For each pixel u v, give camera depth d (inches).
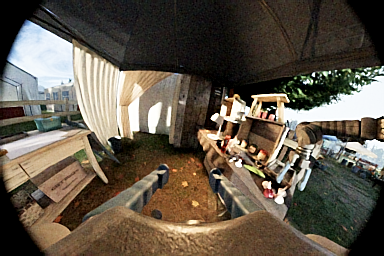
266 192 7.28
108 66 22.73
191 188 29.99
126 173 25.94
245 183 11.59
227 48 30.85
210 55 38.11
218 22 16.57
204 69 52.97
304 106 53.63
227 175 17.66
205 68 51.54
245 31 14.68
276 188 8.17
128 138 59.69
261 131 27.64
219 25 18.04
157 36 22.79
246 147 29.85
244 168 16.89
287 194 5.68
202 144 41.09
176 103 62.47
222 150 26.29
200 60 43.38
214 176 3.63
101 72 19.74
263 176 12.10
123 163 30.98
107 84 27.73
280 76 19.44
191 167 46.99
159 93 76.41
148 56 35.88
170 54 37.32
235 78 54.06
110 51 18.30
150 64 43.68
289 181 8.32
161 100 79.70
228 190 2.08
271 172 12.38
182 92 54.39
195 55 39.00
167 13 11.79
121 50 23.02
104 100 28.57
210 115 65.69
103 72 20.98
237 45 24.54
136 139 63.28
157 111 81.85
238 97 38.23
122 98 45.46
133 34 17.35
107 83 27.45
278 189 7.36
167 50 33.69
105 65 20.01
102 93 25.75
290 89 65.38
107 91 29.57
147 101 75.36
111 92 33.78
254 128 32.08
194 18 15.31
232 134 41.93
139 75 44.74
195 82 54.17
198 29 21.06
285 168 6.01
